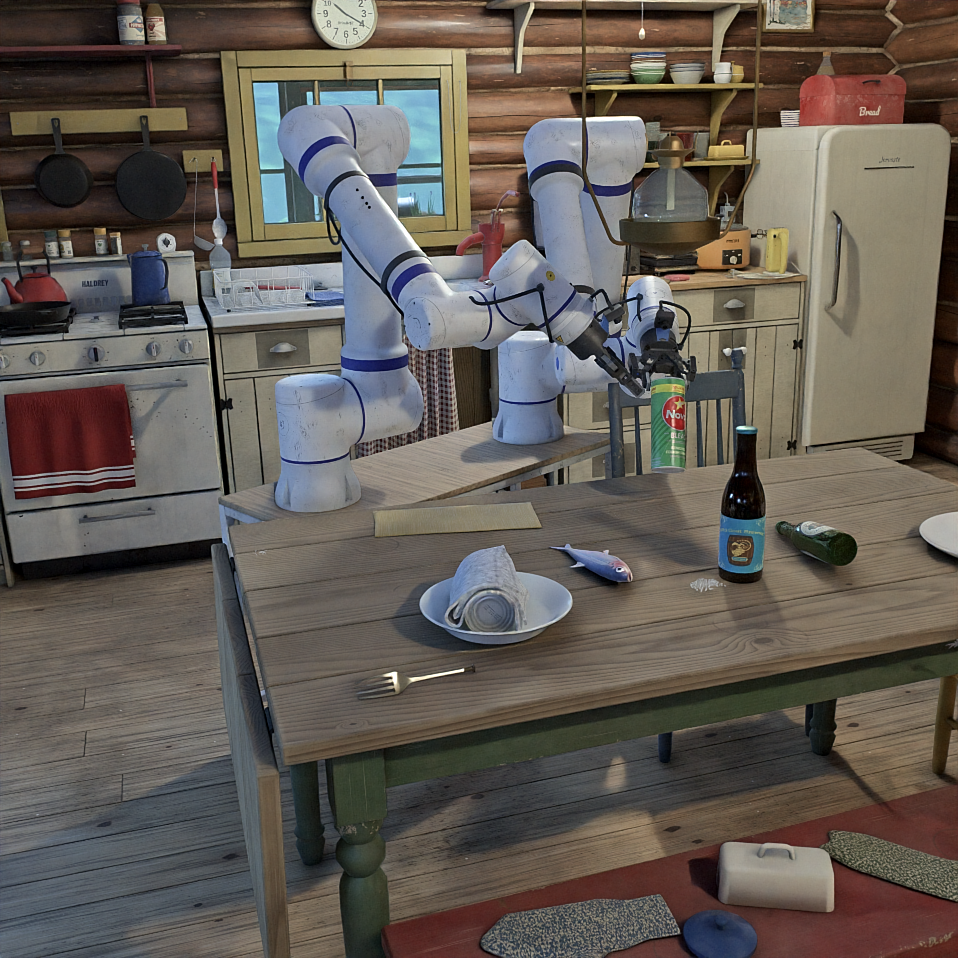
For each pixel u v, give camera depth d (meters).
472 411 4.733
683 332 4.273
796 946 1.350
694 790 2.455
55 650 3.267
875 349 4.507
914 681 1.651
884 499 2.104
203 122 4.111
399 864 2.232
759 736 2.669
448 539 1.965
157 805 2.462
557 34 4.418
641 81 4.429
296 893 2.153
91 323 3.800
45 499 3.674
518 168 4.568
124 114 3.993
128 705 2.922
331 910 2.101
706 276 4.397
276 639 1.580
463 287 4.377
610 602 1.671
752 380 4.428
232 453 3.871
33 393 3.516
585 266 2.397
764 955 1.337
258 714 1.436
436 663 1.490
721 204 4.879
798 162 4.360
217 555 2.017
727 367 4.376
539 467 2.723
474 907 1.442
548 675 1.445
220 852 2.288
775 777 2.494
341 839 1.443
